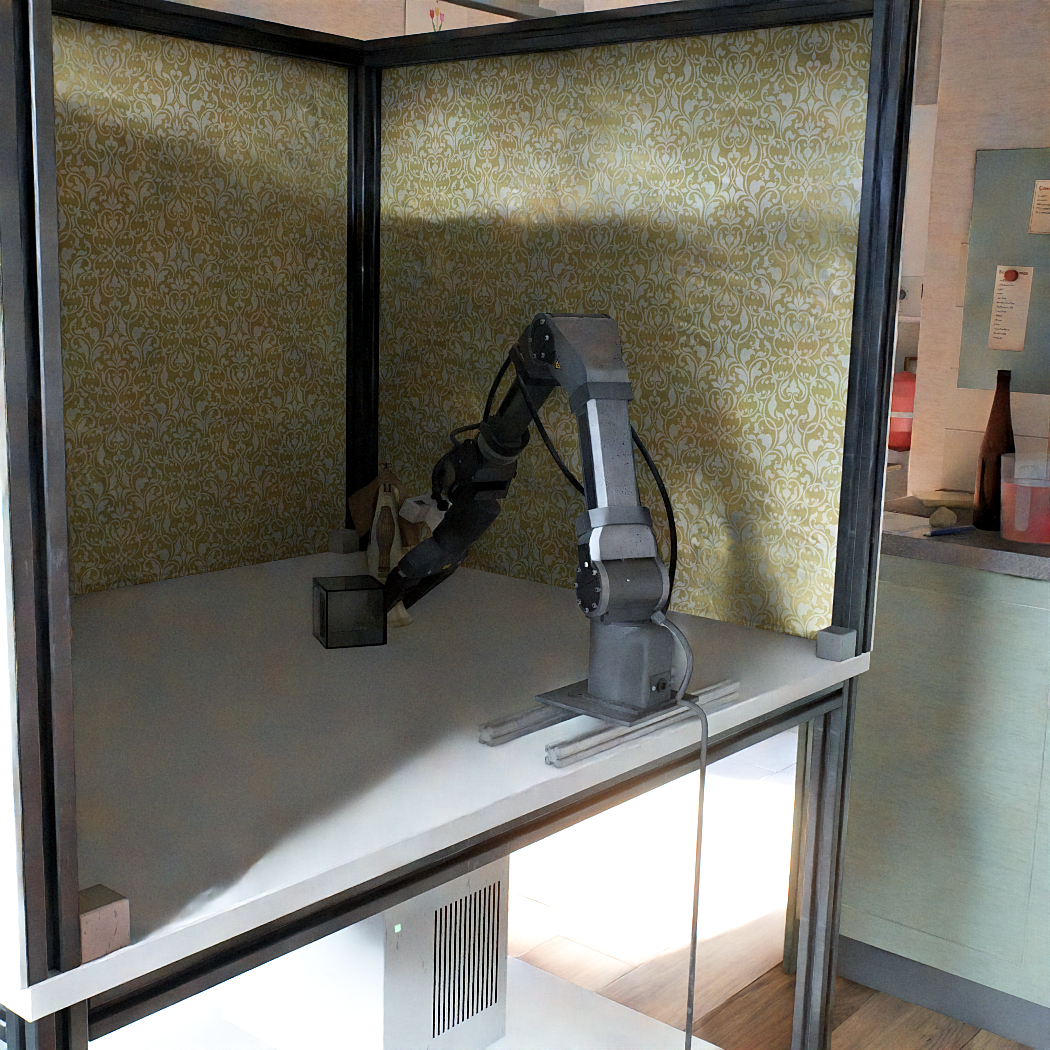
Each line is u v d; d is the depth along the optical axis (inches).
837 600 70.53
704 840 133.06
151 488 81.79
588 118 78.92
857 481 69.41
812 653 70.71
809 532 72.87
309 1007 76.22
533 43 78.88
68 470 77.44
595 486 57.68
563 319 59.51
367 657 67.65
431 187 87.37
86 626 71.98
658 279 77.13
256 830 46.32
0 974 36.17
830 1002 74.44
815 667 68.12
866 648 70.94
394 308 90.76
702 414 76.30
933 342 117.62
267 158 84.93
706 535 77.07
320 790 50.07
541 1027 81.73
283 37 83.12
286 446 89.20
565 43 77.45
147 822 46.73
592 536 57.16
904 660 98.02
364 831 46.49
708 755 61.12
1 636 34.06
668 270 76.63
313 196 88.08
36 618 34.90
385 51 86.91
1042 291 110.68
